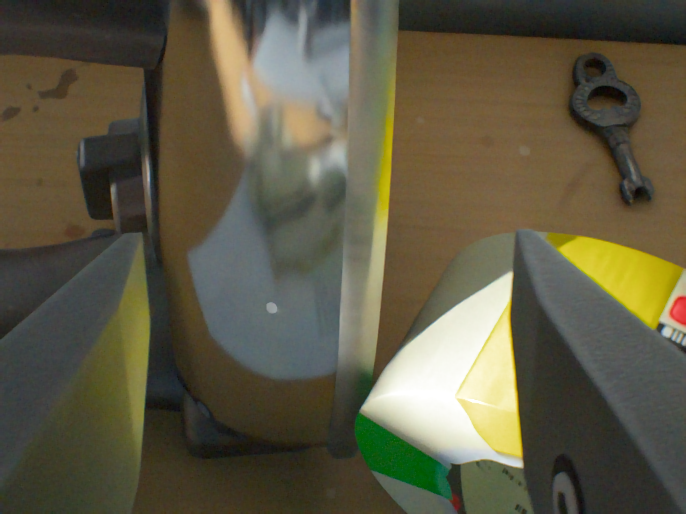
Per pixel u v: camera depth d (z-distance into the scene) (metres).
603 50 0.487
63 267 0.415
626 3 0.504
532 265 0.117
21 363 0.101
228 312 0.330
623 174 0.459
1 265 0.406
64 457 0.099
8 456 0.089
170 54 0.282
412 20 0.518
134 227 0.345
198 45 0.273
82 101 0.470
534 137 0.469
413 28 0.522
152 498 0.408
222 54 0.272
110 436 0.111
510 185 0.460
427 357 0.324
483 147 0.467
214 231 0.308
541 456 0.114
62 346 0.104
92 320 0.108
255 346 0.340
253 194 0.296
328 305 0.325
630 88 0.474
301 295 0.321
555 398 0.109
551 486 0.111
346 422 0.371
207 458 0.407
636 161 0.466
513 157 0.465
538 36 0.524
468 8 0.510
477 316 0.322
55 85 0.473
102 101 0.470
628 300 0.307
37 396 0.097
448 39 0.486
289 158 0.287
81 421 0.103
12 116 0.467
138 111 0.469
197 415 0.397
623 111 0.469
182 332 0.354
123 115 0.468
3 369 0.100
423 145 0.466
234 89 0.277
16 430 0.092
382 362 0.430
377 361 0.431
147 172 0.328
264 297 0.322
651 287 0.308
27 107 0.468
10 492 0.088
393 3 0.261
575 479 0.104
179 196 0.309
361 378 0.349
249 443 0.400
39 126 0.465
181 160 0.299
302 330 0.332
